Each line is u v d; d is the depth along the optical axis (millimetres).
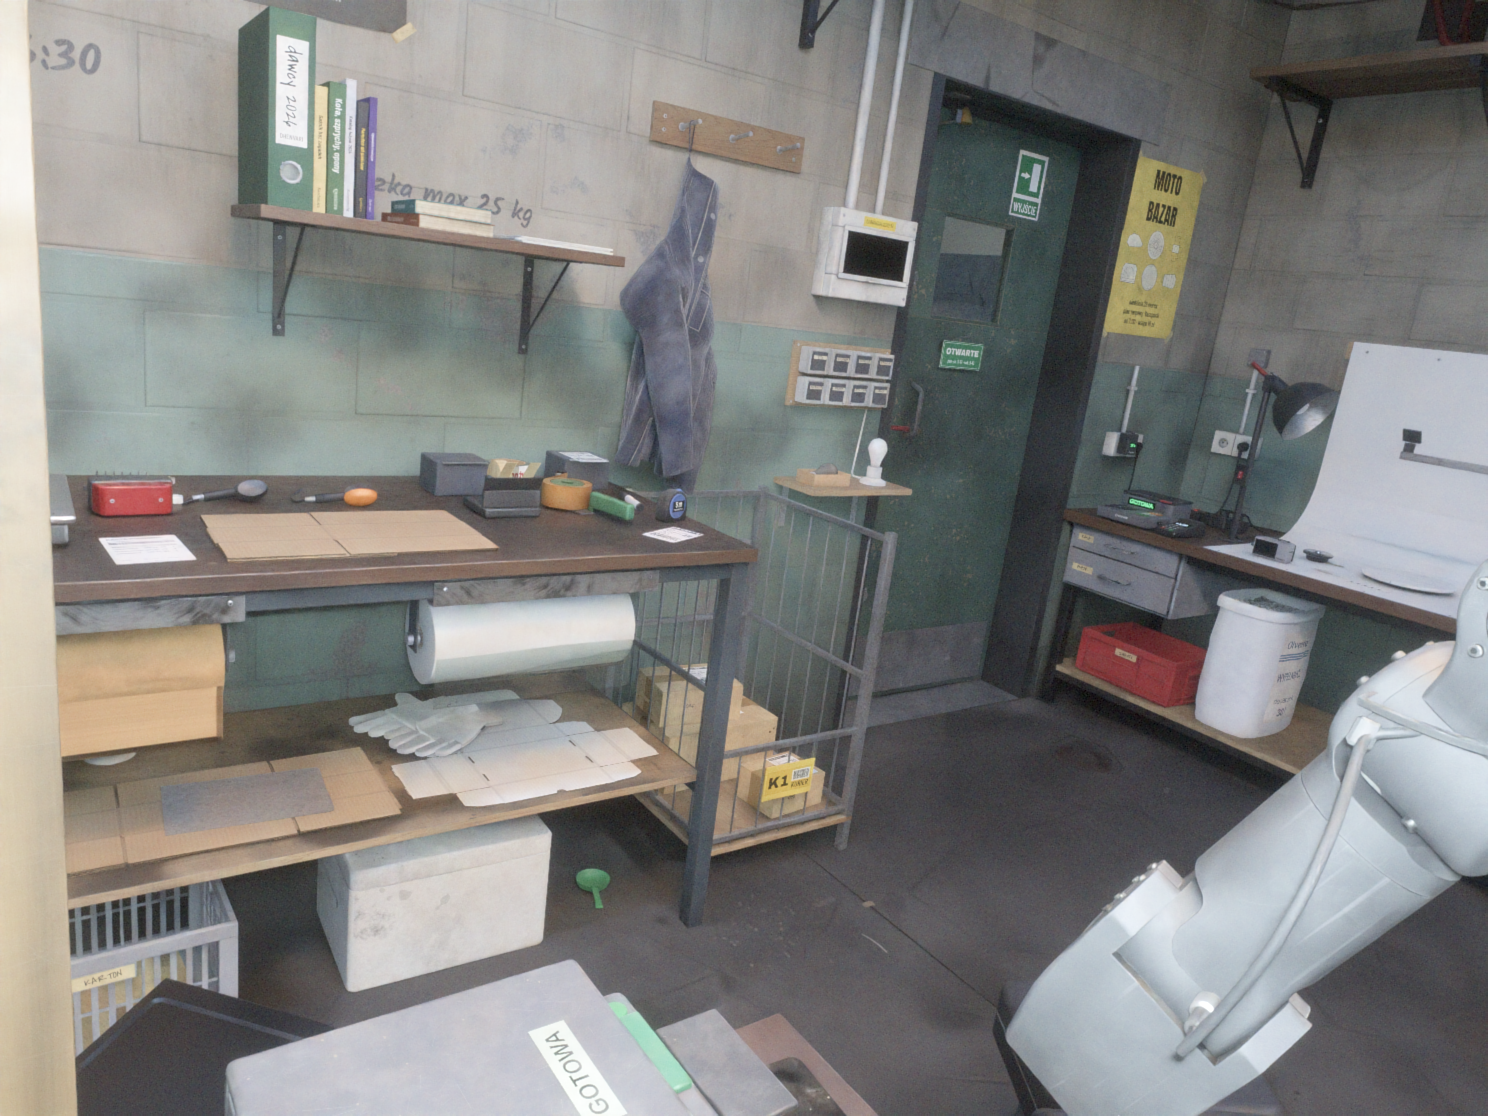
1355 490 3555
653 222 2506
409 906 1934
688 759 2638
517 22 2195
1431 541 3337
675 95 2447
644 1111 582
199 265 1980
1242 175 3838
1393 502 3457
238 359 2062
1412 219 3447
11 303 470
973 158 3297
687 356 2460
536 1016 646
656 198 2493
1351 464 3564
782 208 2708
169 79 1871
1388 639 3561
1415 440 2846
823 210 2773
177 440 2039
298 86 1736
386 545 1709
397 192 2150
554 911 2246
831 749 3257
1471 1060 2132
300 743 2103
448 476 2151
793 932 2279
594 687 2632
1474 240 3303
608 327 2513
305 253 2080
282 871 2268
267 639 2245
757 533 2888
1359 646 3640
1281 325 3816
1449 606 2888
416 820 1868
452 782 2016
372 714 2242
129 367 1959
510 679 2569
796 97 2642
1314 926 409
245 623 2209
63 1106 582
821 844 2670
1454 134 3335
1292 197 3763
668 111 2429
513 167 2274
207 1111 1181
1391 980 2381
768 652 3111
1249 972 363
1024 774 3251
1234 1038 430
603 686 2739
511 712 2370
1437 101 3371
